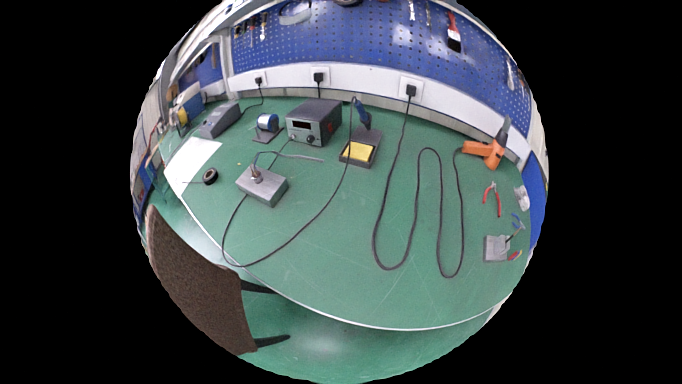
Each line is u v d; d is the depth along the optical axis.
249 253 0.267
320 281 0.240
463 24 0.178
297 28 0.480
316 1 0.342
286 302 0.773
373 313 0.194
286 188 0.377
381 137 0.518
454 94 0.416
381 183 0.389
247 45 0.583
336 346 0.533
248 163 0.445
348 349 0.508
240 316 0.343
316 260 0.268
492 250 0.211
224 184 0.389
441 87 0.426
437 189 0.370
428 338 0.445
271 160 0.450
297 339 0.558
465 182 0.382
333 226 0.316
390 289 0.224
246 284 0.546
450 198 0.349
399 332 0.576
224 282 0.376
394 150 0.473
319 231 0.309
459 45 0.273
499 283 0.132
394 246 0.282
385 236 0.298
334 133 0.533
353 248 0.284
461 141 0.527
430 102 0.487
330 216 0.332
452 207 0.331
